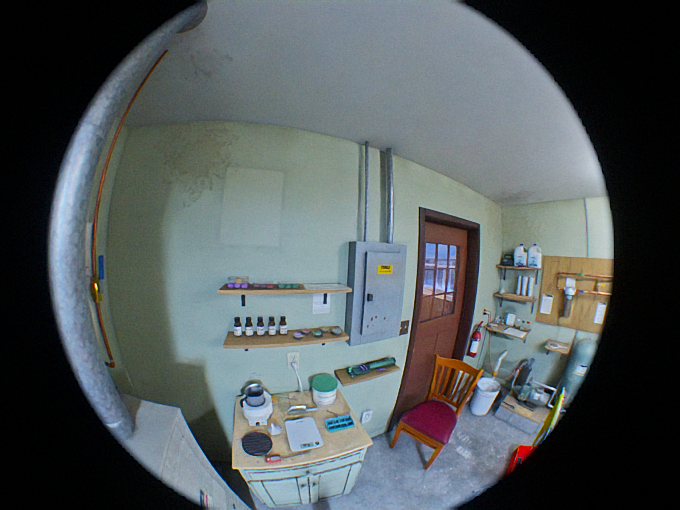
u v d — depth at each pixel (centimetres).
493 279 172.5
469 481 40.7
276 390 90.4
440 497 37.2
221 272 80.8
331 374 102.1
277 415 72.3
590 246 63.8
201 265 77.2
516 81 27.2
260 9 20.2
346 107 71.9
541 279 126.7
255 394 77.5
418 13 19.3
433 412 99.5
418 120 74.0
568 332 79.3
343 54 41.8
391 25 26.8
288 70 49.2
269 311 89.2
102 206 49.0
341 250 101.9
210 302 78.8
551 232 115.2
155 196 66.7
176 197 71.2
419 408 107.4
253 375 86.0
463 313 161.3
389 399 120.9
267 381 88.6
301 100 67.5
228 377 81.0
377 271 96.6
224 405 79.0
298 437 58.5
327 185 98.1
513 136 59.4
